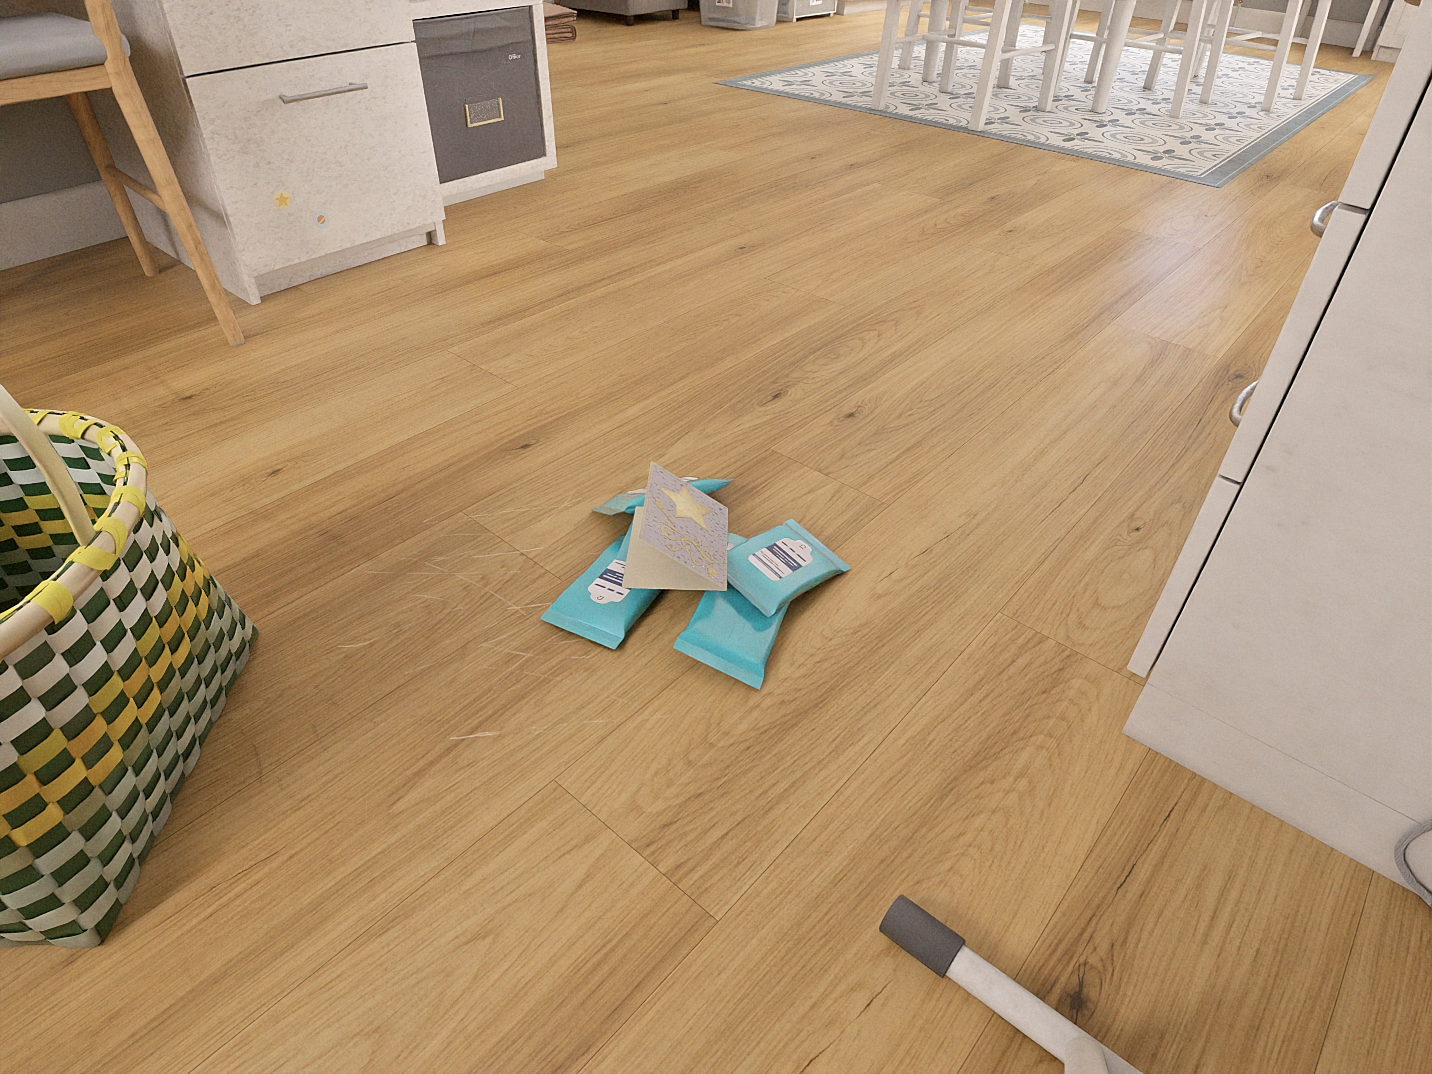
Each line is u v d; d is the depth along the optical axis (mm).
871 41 3937
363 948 616
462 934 626
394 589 922
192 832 686
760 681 818
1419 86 437
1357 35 4391
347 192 1528
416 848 681
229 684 796
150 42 1278
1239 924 636
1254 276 1687
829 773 744
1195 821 707
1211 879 666
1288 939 626
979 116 2549
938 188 2098
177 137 1381
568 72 3227
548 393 1262
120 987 587
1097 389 1297
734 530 1011
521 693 811
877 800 723
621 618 869
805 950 621
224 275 1532
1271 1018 581
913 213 1940
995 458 1141
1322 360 531
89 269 1645
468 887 656
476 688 815
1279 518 596
